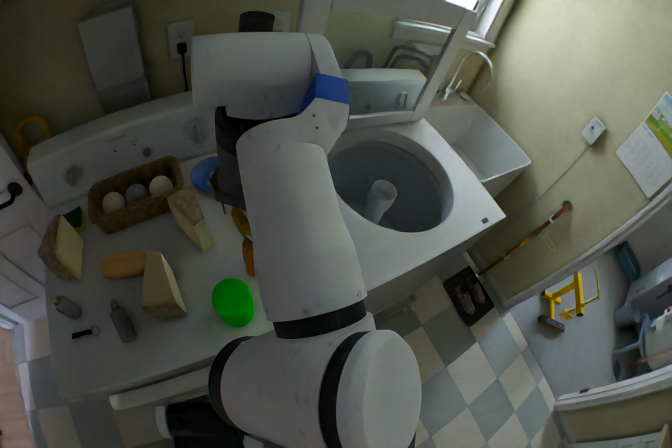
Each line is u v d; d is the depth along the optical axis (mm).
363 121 933
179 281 577
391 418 116
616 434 810
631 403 764
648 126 618
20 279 771
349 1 512
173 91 771
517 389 1418
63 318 448
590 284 2066
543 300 1845
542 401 1376
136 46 529
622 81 665
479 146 1540
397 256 719
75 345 428
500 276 1716
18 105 435
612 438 831
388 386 121
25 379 822
